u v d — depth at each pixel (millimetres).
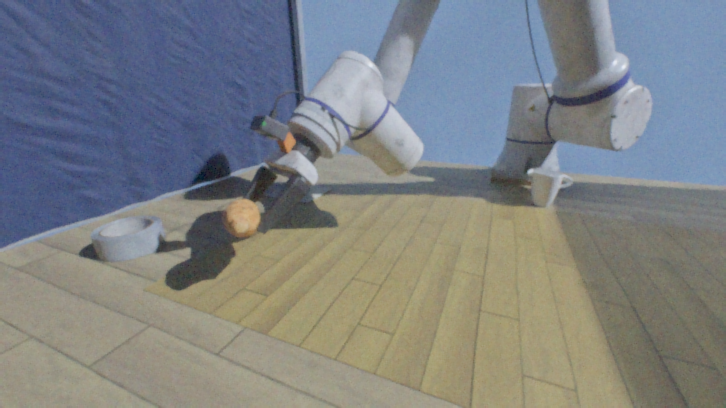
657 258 551
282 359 352
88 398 309
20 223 618
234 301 447
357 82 496
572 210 767
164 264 543
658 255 560
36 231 643
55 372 338
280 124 447
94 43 686
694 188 924
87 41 677
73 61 657
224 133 1046
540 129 893
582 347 365
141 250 565
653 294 456
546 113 855
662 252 570
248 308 432
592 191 903
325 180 1026
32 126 616
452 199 843
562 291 464
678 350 360
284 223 701
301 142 480
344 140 509
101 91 713
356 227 679
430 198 852
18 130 600
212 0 945
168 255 572
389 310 427
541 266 528
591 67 679
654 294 456
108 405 302
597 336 380
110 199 751
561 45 675
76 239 635
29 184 625
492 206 793
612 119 709
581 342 372
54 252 585
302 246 600
